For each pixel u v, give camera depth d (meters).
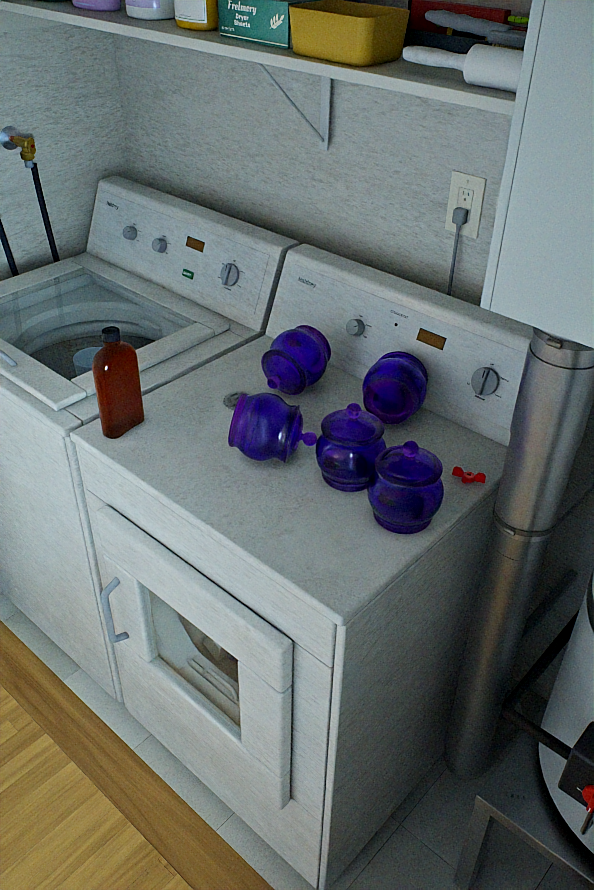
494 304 1.094
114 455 1.456
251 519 1.319
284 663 1.279
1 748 1.978
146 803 1.868
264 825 1.727
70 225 2.279
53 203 2.208
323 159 1.827
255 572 1.267
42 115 2.077
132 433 1.513
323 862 1.604
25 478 1.790
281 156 1.911
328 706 1.299
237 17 1.362
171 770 1.937
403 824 1.835
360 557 1.251
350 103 1.709
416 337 1.591
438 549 1.326
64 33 2.029
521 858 1.776
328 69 1.230
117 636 1.666
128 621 1.653
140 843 1.792
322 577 1.214
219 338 1.821
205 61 1.945
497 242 1.048
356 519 1.323
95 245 2.184
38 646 2.236
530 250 1.021
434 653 1.552
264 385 1.659
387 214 1.771
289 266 1.775
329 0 1.310
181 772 1.933
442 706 1.763
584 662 1.300
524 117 0.950
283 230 2.017
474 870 1.658
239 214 2.103
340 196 1.841
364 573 1.222
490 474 1.426
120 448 1.474
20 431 1.685
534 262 1.024
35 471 1.728
